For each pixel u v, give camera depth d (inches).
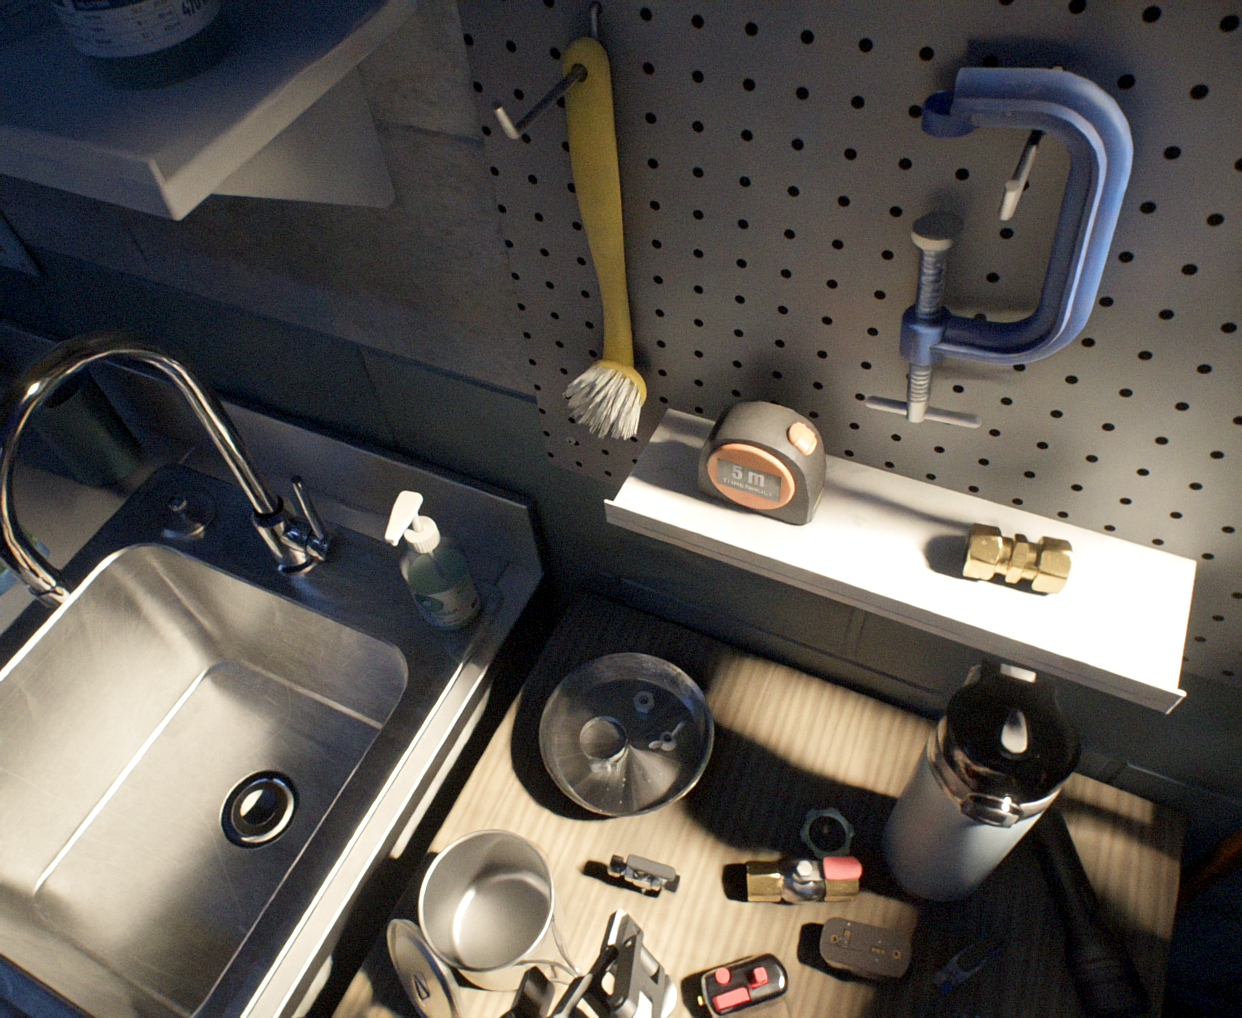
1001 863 29.63
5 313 42.82
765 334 21.47
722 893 29.87
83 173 16.28
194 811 41.91
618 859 29.55
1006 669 23.59
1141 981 27.34
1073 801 30.55
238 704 44.92
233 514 40.04
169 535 39.41
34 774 38.93
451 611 34.31
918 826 25.64
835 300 19.84
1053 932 28.32
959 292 18.34
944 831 24.47
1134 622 20.07
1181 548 20.74
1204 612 21.90
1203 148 14.46
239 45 18.35
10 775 37.90
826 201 18.13
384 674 38.36
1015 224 16.76
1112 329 17.47
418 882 30.96
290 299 31.17
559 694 32.98
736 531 22.44
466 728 35.39
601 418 23.97
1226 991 39.19
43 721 38.60
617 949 20.39
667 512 22.97
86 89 17.86
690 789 31.97
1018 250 17.11
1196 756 27.85
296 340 32.99
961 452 21.52
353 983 29.31
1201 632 22.45
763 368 22.33
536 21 18.00
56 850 41.08
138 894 39.92
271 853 40.44
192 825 41.53
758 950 28.78
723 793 31.79
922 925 28.77
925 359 18.60
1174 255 15.91
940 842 25.05
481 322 27.48
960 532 21.84
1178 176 14.93
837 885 28.60
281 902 30.12
